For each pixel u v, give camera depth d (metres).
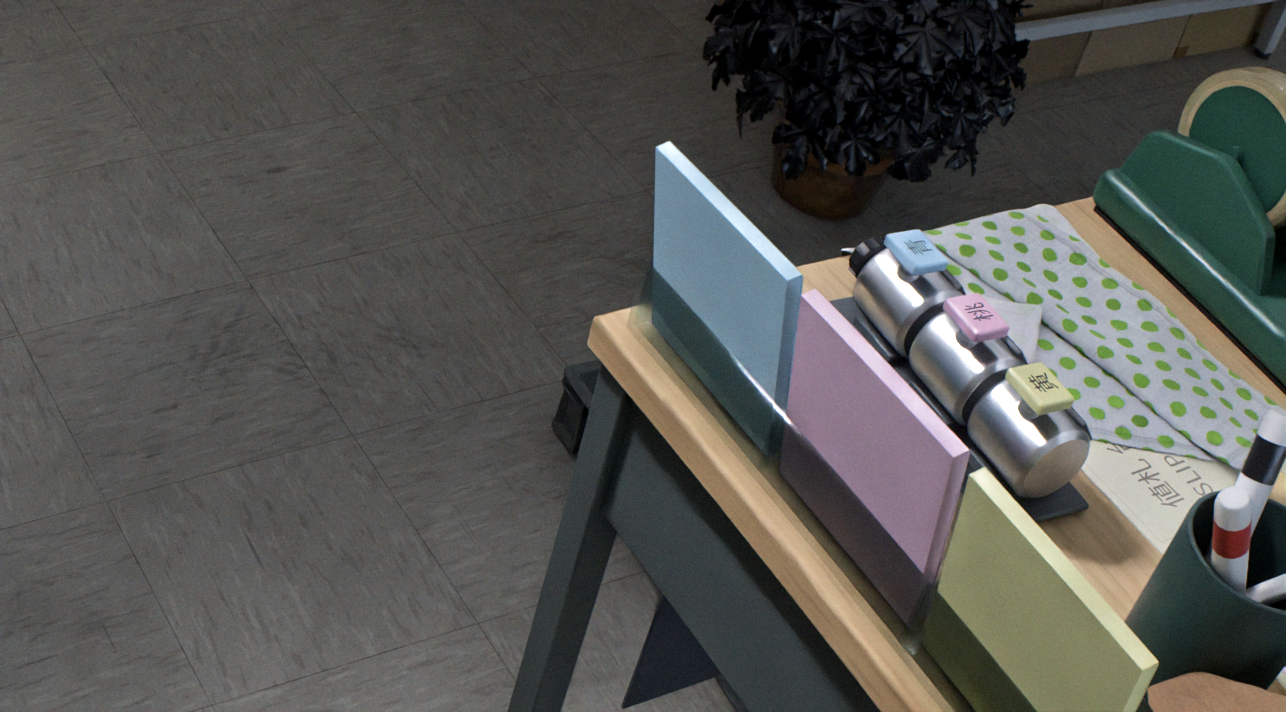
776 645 0.818
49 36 2.545
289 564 1.840
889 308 0.821
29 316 2.110
